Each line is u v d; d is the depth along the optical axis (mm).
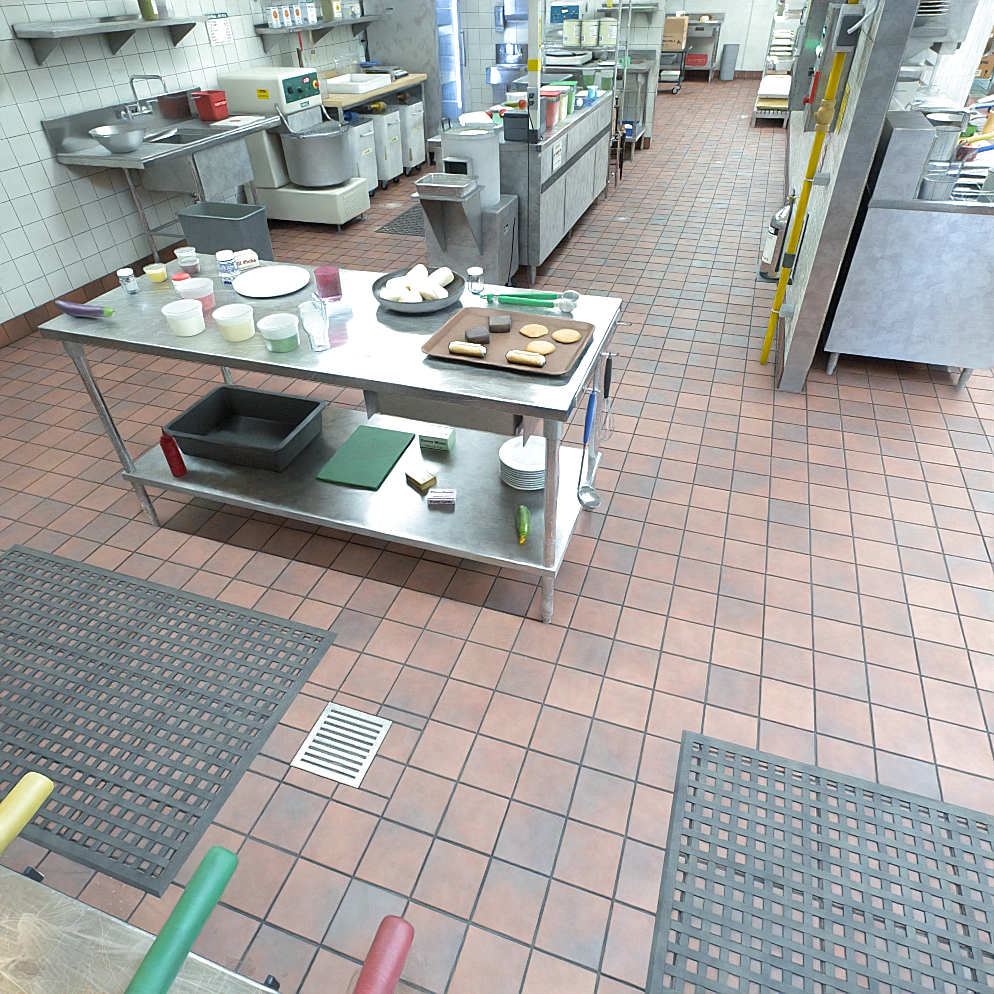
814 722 1979
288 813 1800
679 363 3754
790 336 3397
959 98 5753
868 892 1609
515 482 2408
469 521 2301
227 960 1535
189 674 2159
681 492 2843
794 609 2319
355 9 6636
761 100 8751
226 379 2990
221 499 2460
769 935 1543
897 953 1513
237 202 5809
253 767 1906
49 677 2170
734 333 4037
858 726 1961
